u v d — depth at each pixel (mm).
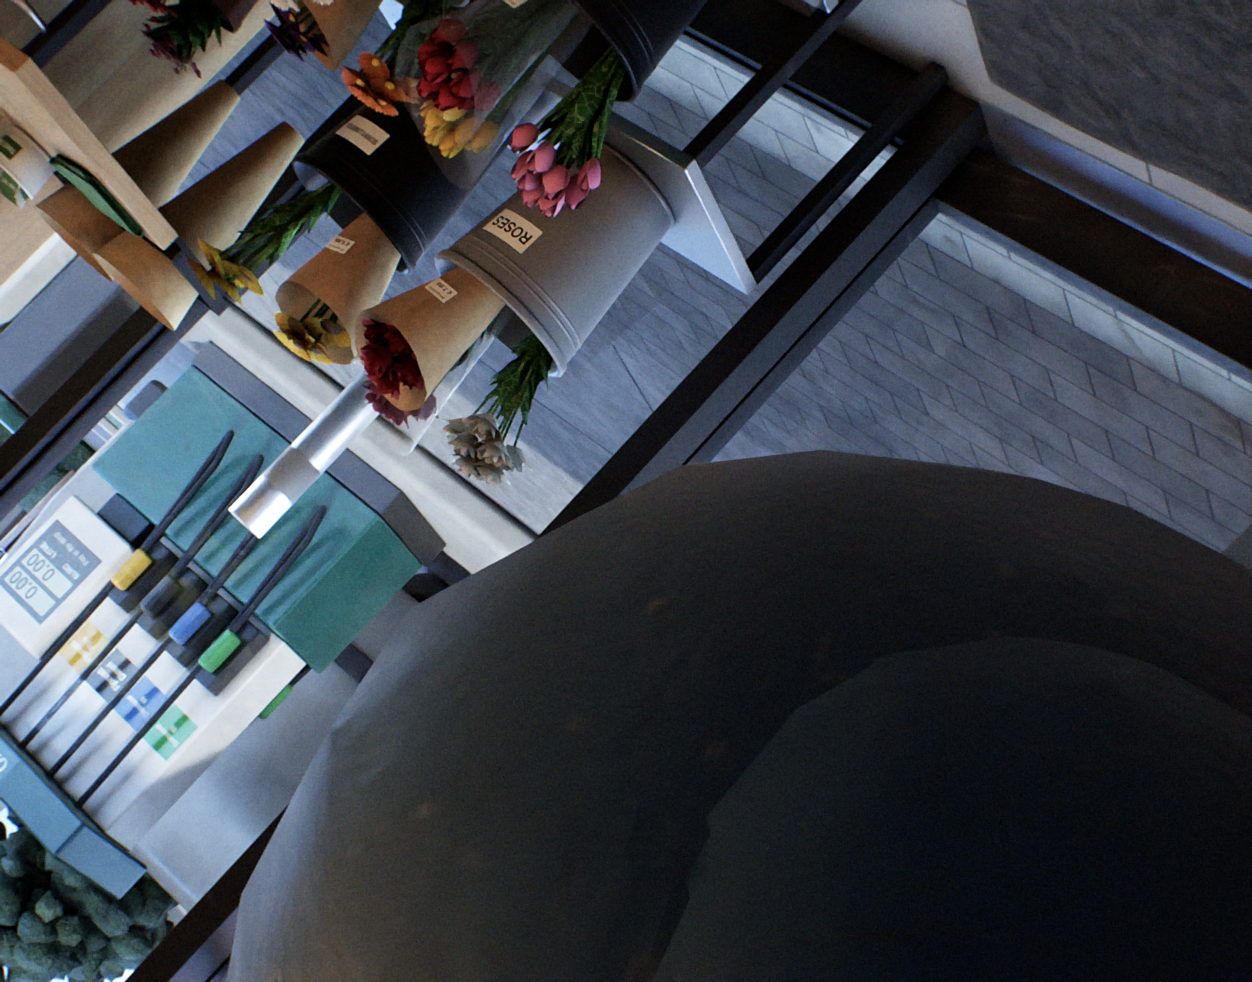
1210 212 2768
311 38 2952
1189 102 2581
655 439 2895
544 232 2804
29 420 3288
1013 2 2692
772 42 3176
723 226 2827
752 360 2927
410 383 2781
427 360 2739
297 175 3098
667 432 2894
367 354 2766
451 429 2843
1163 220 2869
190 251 3134
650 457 2883
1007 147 3034
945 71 2991
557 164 2643
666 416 2907
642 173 2843
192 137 3314
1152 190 2826
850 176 2961
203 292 3188
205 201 3192
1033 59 2769
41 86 2826
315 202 3112
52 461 3298
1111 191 2912
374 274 2975
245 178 3214
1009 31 2753
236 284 3110
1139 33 2540
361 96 2848
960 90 3008
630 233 2844
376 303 2989
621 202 2832
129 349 3294
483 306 2789
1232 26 2390
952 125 2991
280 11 2912
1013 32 2749
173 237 3094
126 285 3282
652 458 2882
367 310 2759
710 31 3227
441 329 2753
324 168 2970
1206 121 2587
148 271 3146
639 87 2686
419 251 3045
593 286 2828
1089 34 2625
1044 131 2922
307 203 3101
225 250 3071
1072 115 2806
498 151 3080
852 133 3116
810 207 2943
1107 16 2561
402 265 3121
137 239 3164
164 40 3167
